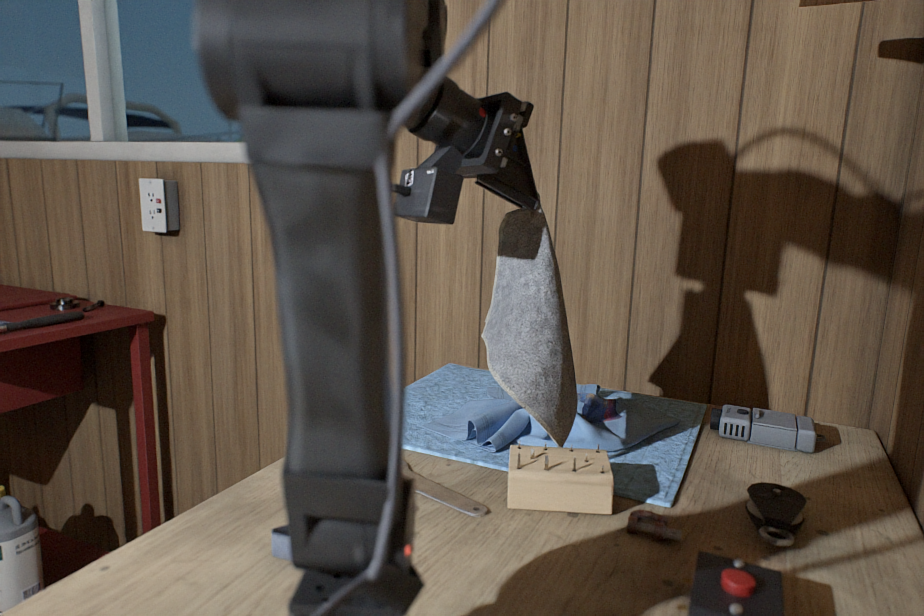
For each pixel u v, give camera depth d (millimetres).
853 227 932
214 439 1567
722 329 1029
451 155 599
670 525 614
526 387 657
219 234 1452
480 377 1052
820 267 957
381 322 321
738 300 1012
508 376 663
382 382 334
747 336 1015
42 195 1689
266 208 290
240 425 1522
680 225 1031
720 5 958
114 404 1705
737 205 991
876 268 928
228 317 1482
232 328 1482
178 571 523
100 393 1722
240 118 269
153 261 1556
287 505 350
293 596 371
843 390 971
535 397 658
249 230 1413
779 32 932
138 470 1707
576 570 538
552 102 1086
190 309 1530
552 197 1112
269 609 479
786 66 935
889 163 902
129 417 1688
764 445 812
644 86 1020
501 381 666
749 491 639
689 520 625
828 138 927
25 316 1427
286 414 1455
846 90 909
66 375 1625
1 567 1416
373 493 338
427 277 1243
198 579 513
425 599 495
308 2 256
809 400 993
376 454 341
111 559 537
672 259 1044
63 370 1616
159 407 1633
